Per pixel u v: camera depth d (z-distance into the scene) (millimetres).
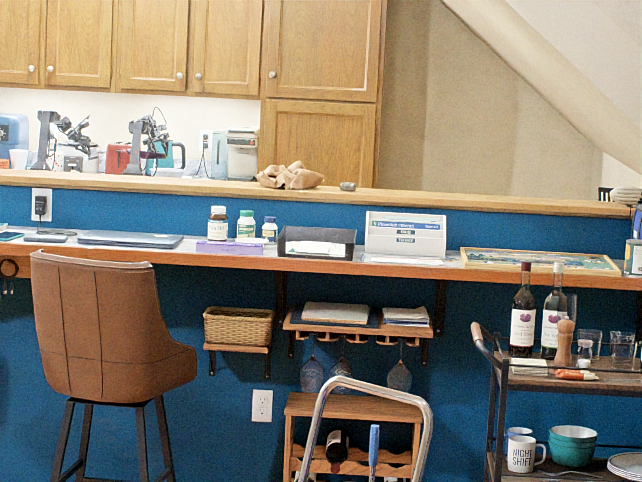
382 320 5152
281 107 7692
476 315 5320
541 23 4208
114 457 5450
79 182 5280
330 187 5407
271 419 5400
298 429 5405
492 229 5276
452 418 5375
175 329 5375
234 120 8346
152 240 5035
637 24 4197
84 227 5339
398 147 8327
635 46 4206
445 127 8300
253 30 7948
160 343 4660
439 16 8219
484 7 5299
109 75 8014
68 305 4624
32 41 8007
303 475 3459
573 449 4696
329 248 5087
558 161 8298
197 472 5444
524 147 8296
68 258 4585
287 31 7644
